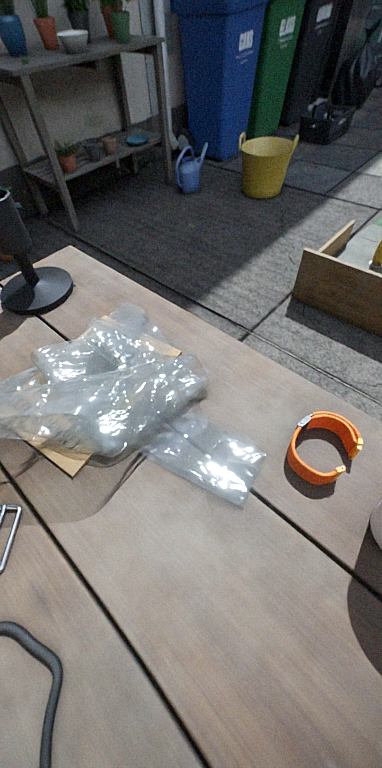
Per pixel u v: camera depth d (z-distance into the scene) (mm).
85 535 257
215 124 2482
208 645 212
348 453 285
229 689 199
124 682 204
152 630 218
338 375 1238
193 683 202
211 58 2210
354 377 1227
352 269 1249
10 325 423
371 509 257
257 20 2198
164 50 2294
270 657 207
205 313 1508
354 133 2885
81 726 195
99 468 292
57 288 447
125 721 195
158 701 198
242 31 2143
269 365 355
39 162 2130
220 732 190
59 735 194
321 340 1357
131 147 2148
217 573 236
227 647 211
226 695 198
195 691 200
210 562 240
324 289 1390
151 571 239
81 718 197
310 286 1430
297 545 244
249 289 1602
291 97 2952
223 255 1804
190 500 269
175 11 2177
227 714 194
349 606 220
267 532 251
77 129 2202
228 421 314
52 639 219
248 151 2207
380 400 1160
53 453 299
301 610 220
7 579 242
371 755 184
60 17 1873
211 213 2127
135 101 2405
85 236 2036
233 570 236
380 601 222
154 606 226
